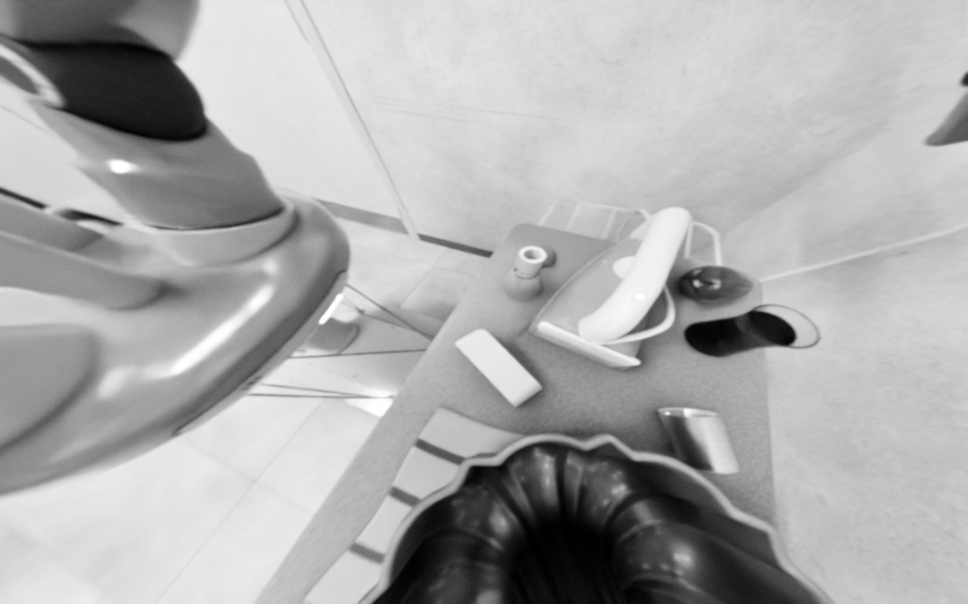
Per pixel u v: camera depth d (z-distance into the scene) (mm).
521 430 255
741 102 485
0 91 944
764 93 463
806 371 397
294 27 634
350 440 962
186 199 239
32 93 177
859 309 372
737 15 394
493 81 596
